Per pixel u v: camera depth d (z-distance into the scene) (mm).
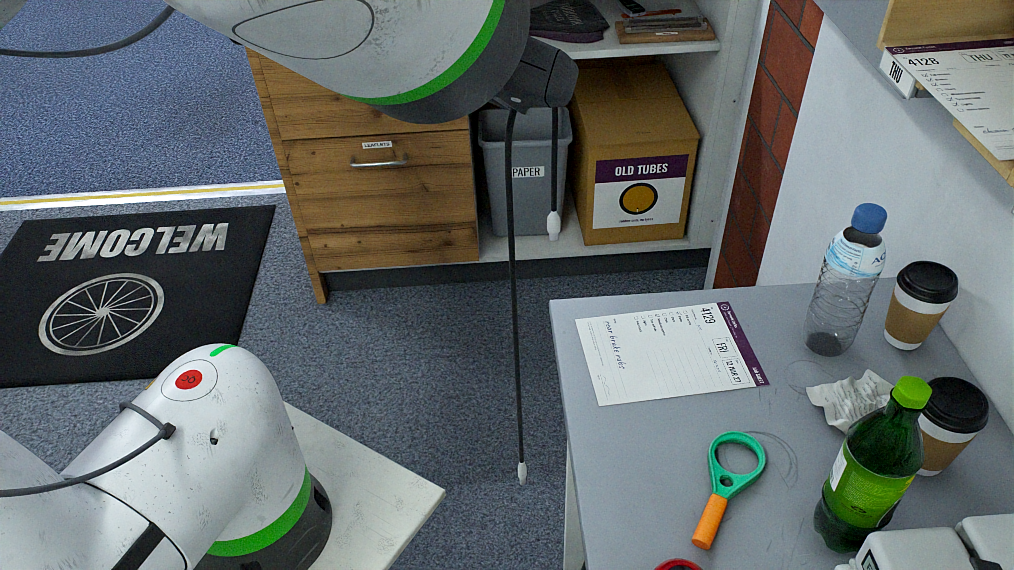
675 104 2019
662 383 919
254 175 2667
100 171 2721
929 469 796
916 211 1018
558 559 1568
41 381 1973
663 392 909
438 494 866
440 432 1817
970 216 905
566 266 2191
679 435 863
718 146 1900
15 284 2267
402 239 2015
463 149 1839
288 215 2485
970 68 727
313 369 1981
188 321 2123
